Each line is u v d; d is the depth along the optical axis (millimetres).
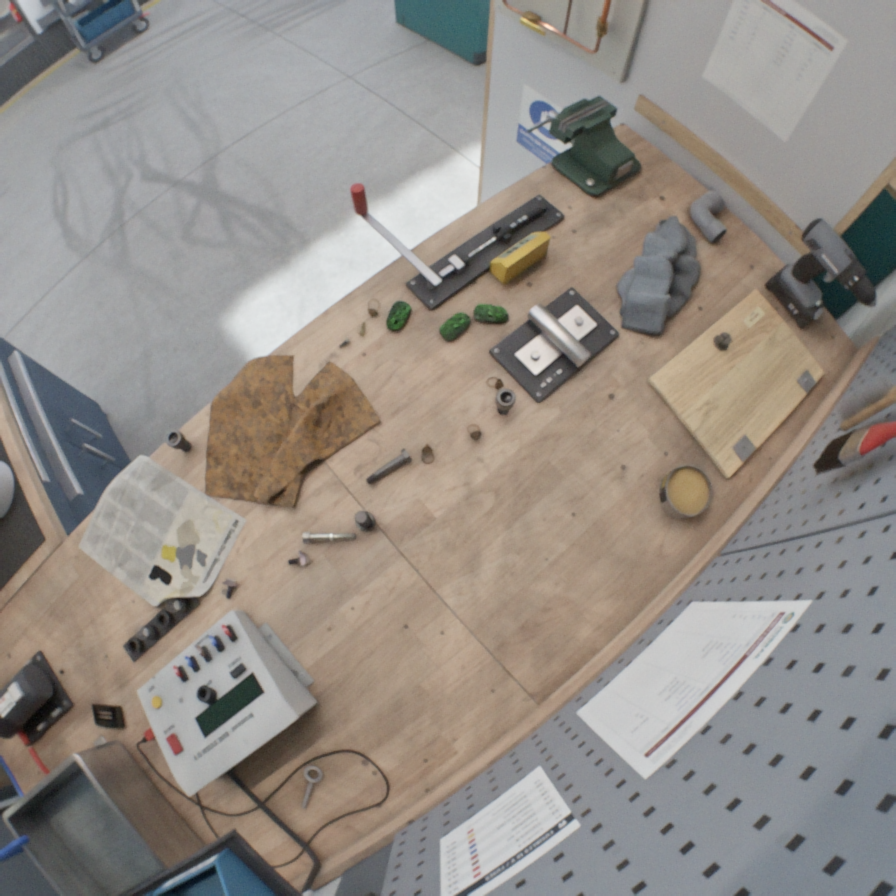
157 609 878
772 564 582
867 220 1300
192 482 929
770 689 367
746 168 958
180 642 866
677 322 997
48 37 2667
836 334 1000
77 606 875
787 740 291
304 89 2283
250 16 2495
